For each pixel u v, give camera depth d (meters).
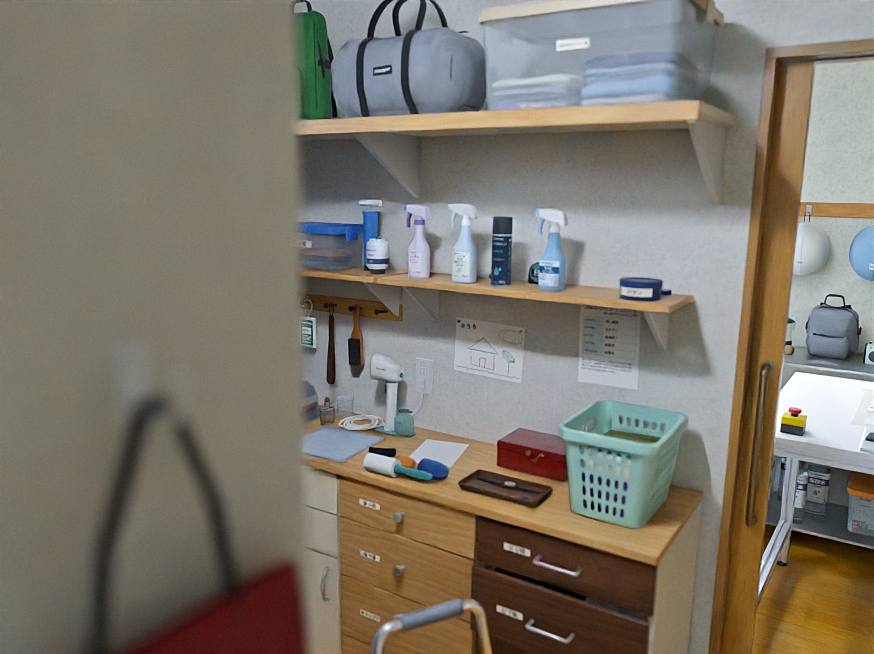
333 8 2.487
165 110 0.458
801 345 3.757
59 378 0.420
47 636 0.432
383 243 2.323
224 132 0.498
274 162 0.540
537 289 2.048
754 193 1.849
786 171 1.855
